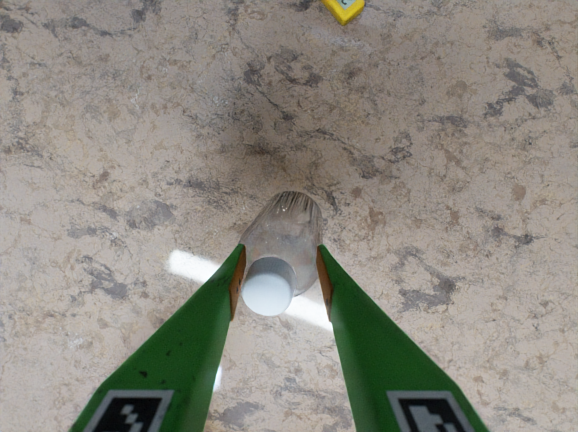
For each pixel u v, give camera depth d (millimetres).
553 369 374
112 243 385
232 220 379
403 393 72
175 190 380
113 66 375
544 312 372
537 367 375
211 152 376
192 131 376
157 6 370
